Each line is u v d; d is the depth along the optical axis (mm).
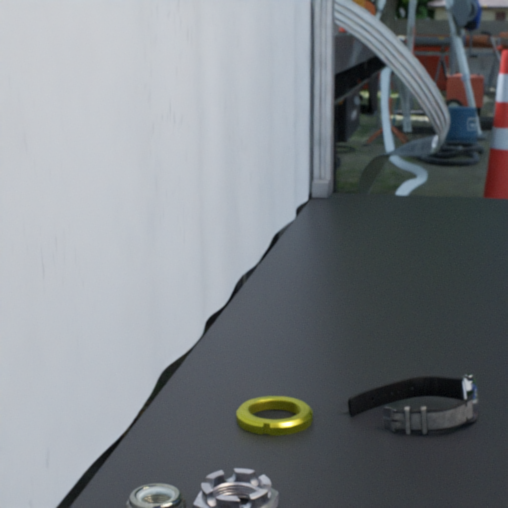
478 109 10506
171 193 794
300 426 686
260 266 1148
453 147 7727
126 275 679
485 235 1310
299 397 750
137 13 679
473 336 891
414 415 674
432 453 650
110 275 647
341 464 635
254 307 985
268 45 1187
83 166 594
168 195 789
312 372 803
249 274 2412
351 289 1049
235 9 1005
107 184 632
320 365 819
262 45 1142
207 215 926
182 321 840
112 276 650
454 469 626
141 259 718
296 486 605
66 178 571
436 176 6535
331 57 1546
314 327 920
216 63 916
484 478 612
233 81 1010
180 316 835
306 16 1475
